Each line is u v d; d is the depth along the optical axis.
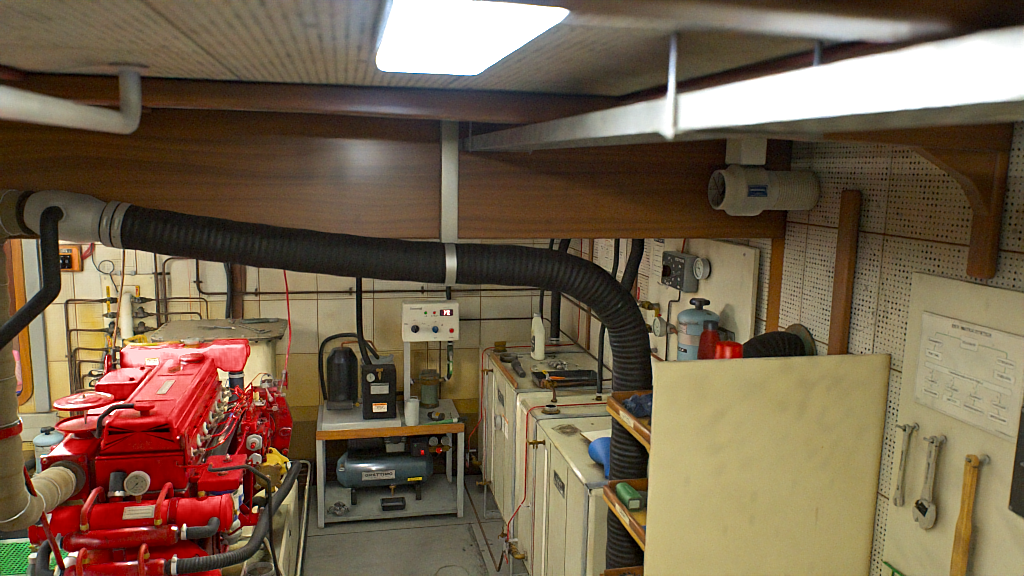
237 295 4.132
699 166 2.107
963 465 1.553
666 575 1.736
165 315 4.056
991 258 1.473
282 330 3.802
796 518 1.784
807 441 1.757
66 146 1.774
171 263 4.048
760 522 1.766
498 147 1.562
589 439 2.654
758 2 0.338
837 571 1.833
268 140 1.864
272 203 1.889
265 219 1.891
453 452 4.459
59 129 1.765
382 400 3.911
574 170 2.035
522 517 3.181
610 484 1.999
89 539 2.106
